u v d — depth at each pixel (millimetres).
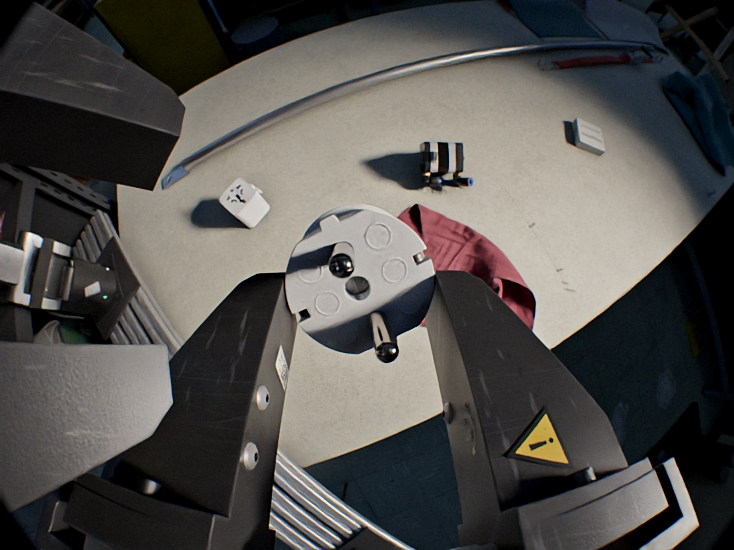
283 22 1493
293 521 297
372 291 92
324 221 86
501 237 393
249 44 1114
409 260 91
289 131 437
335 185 415
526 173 412
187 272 397
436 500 958
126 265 366
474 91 446
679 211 395
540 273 381
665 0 1252
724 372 774
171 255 404
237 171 427
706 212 393
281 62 475
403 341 371
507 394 58
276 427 71
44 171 285
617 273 377
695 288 1068
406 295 93
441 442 1009
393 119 435
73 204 388
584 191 405
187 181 429
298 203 411
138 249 409
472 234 384
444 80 452
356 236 87
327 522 296
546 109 438
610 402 996
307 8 1520
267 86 462
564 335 363
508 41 478
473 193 407
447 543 908
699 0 779
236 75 475
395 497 967
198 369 61
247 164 428
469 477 55
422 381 360
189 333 380
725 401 906
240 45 1133
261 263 396
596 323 1070
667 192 403
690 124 426
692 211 394
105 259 365
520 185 408
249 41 1109
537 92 446
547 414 53
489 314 78
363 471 994
